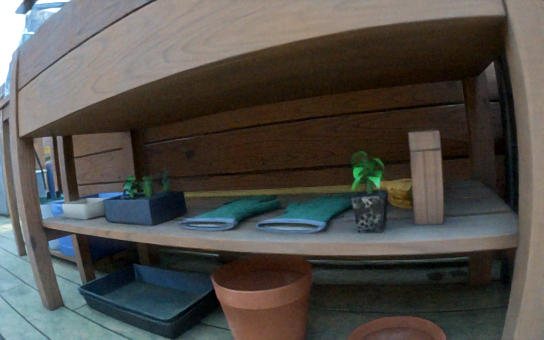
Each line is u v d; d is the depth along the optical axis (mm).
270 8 371
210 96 682
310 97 886
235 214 577
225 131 1209
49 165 3131
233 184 1123
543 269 254
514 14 242
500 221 362
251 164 1084
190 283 896
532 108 250
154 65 460
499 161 751
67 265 1204
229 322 569
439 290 727
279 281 684
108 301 718
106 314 765
